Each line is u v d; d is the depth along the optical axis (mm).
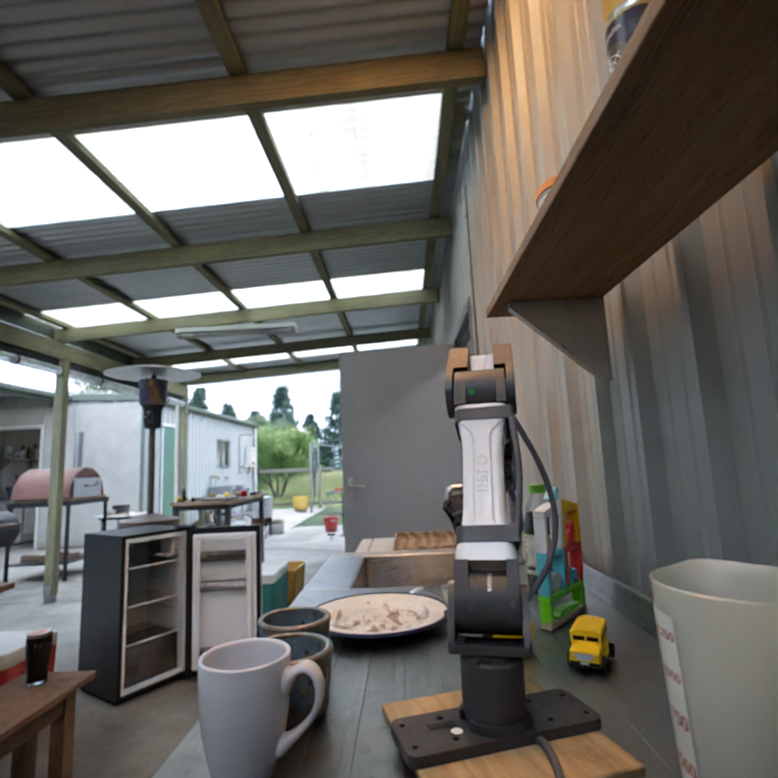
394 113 2568
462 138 2810
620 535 1036
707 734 309
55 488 4907
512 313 1023
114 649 2617
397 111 2561
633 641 726
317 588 1132
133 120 2144
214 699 426
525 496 1799
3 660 2235
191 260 3596
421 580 1495
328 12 1965
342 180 3110
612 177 570
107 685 2619
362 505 3693
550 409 1462
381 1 1933
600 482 1154
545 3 1380
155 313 5157
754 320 629
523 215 1724
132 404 8688
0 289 4194
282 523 9104
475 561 529
